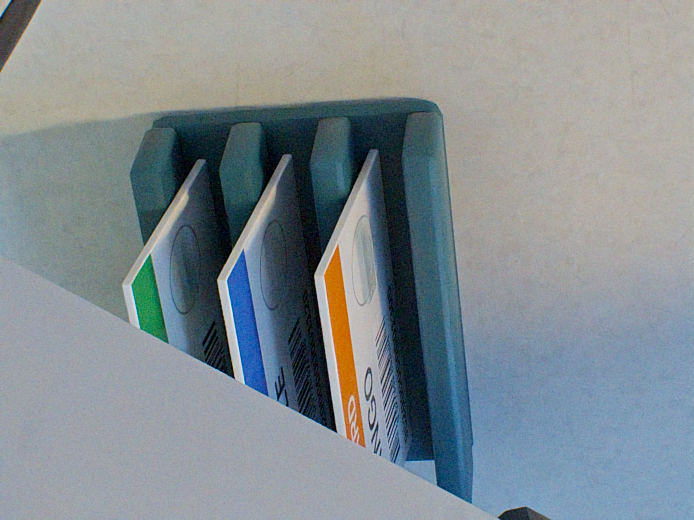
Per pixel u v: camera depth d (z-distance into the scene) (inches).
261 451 2.82
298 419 2.97
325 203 15.10
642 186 16.09
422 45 15.51
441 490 3.04
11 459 2.44
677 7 15.11
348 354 14.86
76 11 15.62
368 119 15.63
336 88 15.81
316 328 16.82
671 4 15.10
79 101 16.11
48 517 2.38
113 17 15.62
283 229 15.64
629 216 16.27
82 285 17.22
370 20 15.42
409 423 17.32
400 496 2.95
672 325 16.89
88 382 2.70
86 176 16.54
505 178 16.17
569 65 15.49
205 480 2.66
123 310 17.34
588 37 15.33
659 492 18.01
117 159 16.41
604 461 17.85
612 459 17.83
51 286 2.87
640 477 17.93
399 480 2.99
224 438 2.79
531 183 16.17
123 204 16.67
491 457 17.95
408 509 2.93
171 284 15.15
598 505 18.17
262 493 2.72
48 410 2.58
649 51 15.36
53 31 15.74
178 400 2.81
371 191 15.51
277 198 15.44
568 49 15.41
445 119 15.89
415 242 15.25
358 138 15.71
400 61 15.61
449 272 15.56
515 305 16.92
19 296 2.79
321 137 15.24
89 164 16.47
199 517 2.58
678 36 15.25
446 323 15.68
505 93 15.70
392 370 16.51
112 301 17.29
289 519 2.71
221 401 2.88
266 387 15.27
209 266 16.12
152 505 2.54
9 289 2.79
